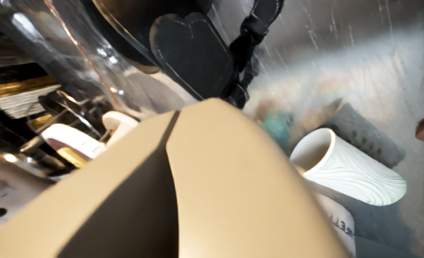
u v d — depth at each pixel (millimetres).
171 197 54
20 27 531
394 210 351
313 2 205
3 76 1015
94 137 1114
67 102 816
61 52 520
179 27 185
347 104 256
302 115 296
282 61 254
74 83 617
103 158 53
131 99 515
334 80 243
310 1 205
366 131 271
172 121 61
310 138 315
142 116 554
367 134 273
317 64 239
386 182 265
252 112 338
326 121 285
